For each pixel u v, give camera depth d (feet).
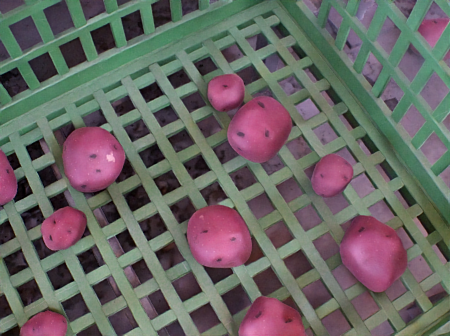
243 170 2.383
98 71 1.721
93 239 1.534
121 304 1.464
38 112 1.691
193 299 1.475
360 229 1.430
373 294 1.488
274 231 2.277
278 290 1.489
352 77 1.693
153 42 1.749
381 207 2.329
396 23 1.350
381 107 1.635
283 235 2.271
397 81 1.484
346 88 1.749
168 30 1.735
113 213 2.292
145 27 1.677
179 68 1.773
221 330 1.443
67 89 1.711
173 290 1.482
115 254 1.564
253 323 1.317
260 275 2.202
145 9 1.598
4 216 1.554
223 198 2.330
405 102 1.507
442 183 1.540
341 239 1.549
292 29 1.838
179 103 1.712
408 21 1.306
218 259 1.402
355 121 1.720
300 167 1.635
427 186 1.592
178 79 2.559
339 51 1.712
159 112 2.487
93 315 1.448
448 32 1.186
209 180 1.614
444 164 1.473
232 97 1.633
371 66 2.617
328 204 2.329
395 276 1.375
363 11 2.610
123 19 2.696
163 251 2.233
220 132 1.677
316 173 1.539
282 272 1.508
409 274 1.511
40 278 1.483
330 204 2.330
